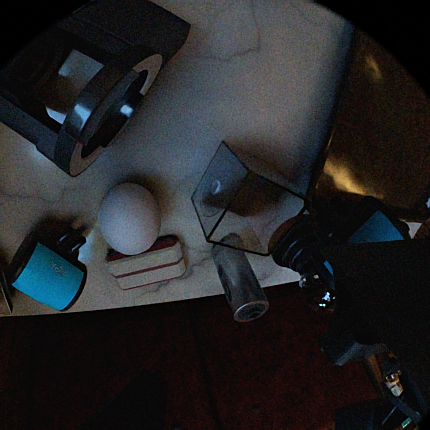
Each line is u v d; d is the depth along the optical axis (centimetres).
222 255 30.2
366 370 64.8
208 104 20.1
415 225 44.3
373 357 64.0
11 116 10.5
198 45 15.8
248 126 22.5
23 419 46.4
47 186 21.6
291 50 17.0
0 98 9.6
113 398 6.0
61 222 25.1
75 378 57.0
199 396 57.9
